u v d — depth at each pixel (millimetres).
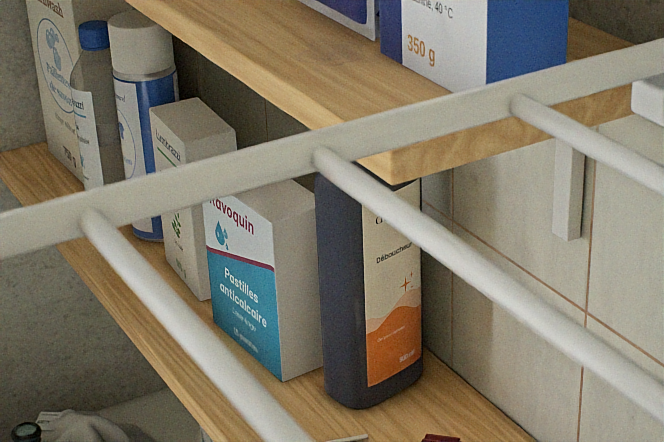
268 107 1182
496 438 923
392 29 698
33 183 1327
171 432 1554
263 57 718
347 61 708
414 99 656
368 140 512
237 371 367
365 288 909
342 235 890
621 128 748
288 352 987
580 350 375
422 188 972
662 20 705
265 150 494
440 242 432
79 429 1446
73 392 1576
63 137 1337
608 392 829
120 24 1116
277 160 494
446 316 992
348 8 740
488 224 903
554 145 810
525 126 636
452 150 619
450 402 964
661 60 577
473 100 534
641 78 576
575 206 796
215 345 380
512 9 623
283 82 685
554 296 855
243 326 1027
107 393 1602
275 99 699
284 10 789
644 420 803
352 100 658
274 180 498
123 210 468
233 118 1263
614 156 490
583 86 558
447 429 935
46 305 1509
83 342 1555
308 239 955
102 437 1446
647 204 745
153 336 1061
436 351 1021
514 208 869
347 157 510
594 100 653
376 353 940
